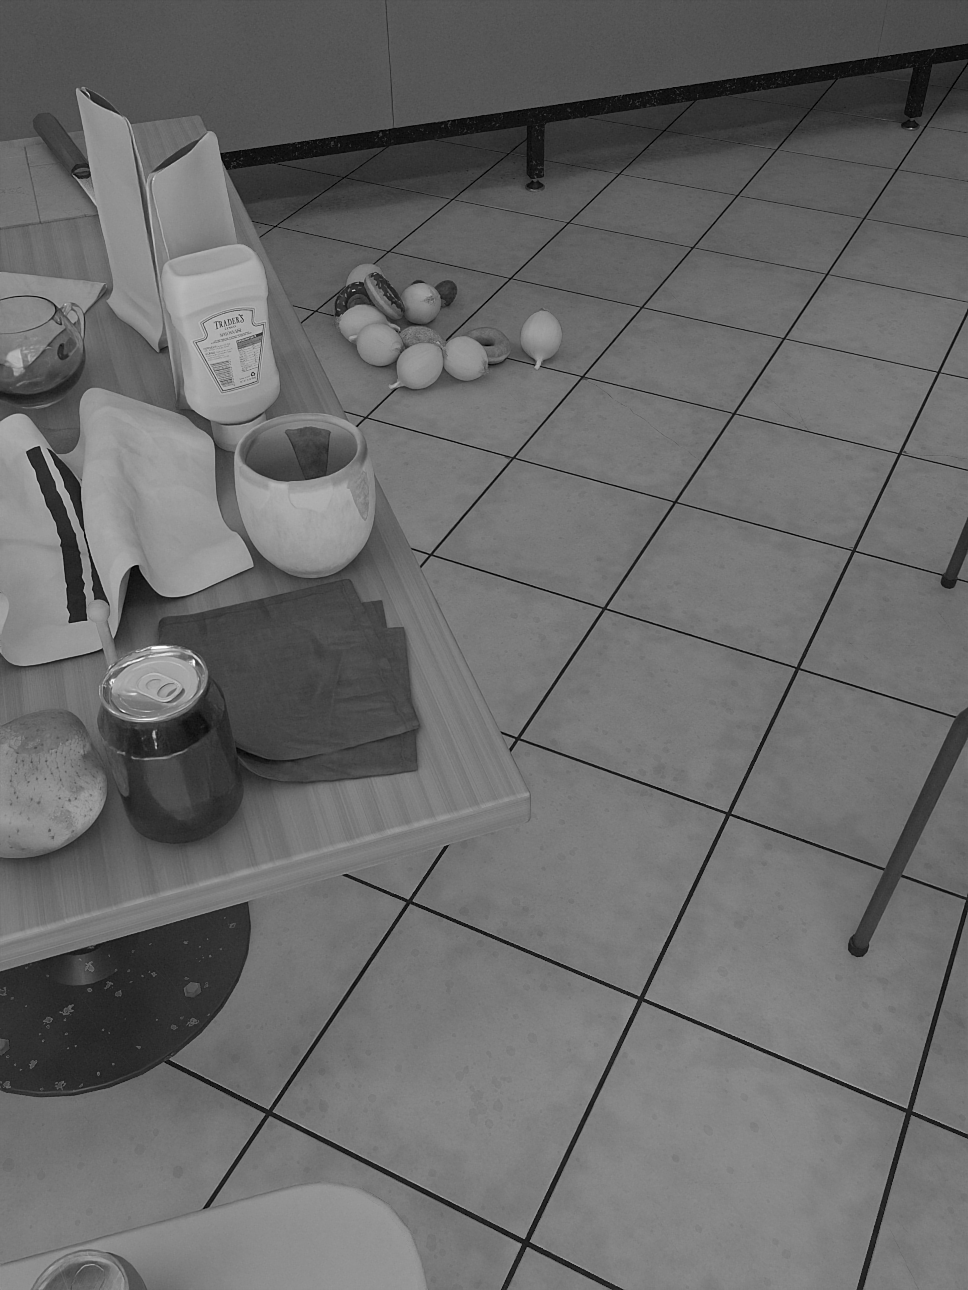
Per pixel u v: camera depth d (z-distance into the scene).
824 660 1.867
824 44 3.042
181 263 0.889
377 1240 0.823
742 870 1.592
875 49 3.095
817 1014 1.443
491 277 2.766
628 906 1.555
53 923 0.660
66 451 0.977
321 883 1.587
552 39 2.820
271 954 1.512
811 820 1.649
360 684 0.779
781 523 2.110
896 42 3.102
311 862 0.693
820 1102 1.366
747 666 1.861
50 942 0.665
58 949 0.670
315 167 3.215
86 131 1.037
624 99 3.013
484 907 1.557
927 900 1.554
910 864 1.595
